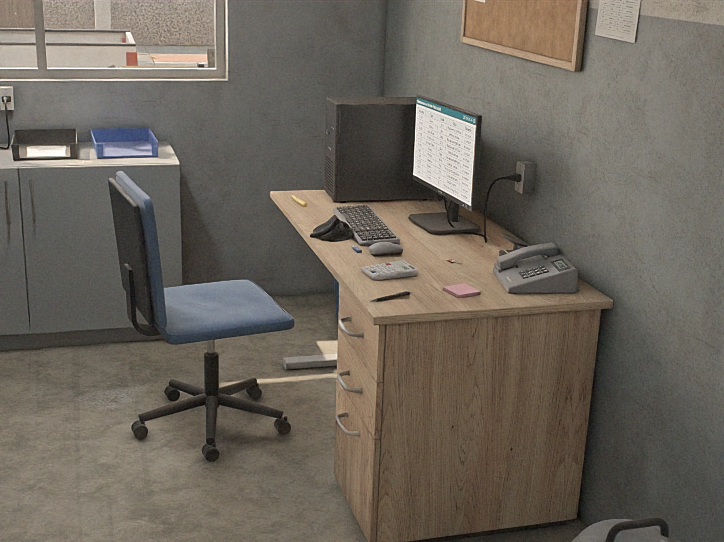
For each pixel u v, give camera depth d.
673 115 2.443
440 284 2.839
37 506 2.997
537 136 3.166
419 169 3.572
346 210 3.521
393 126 3.659
